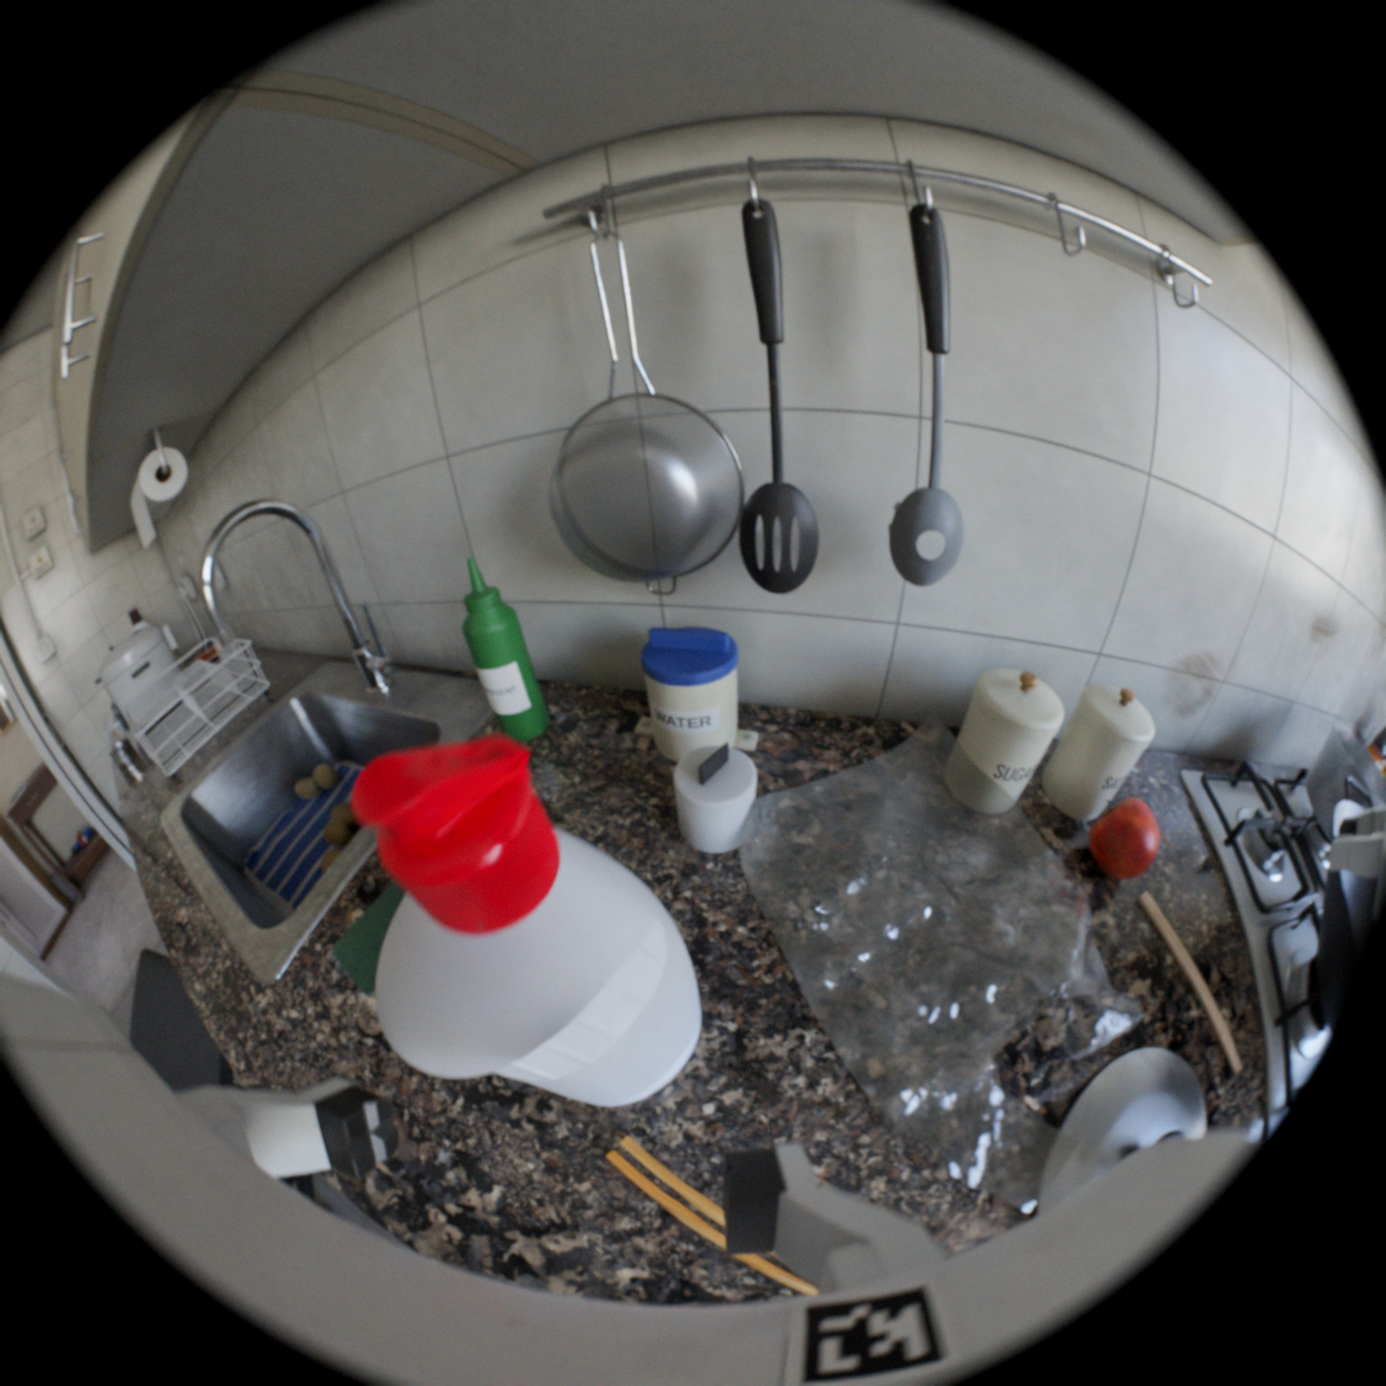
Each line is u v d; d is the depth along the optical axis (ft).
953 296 0.645
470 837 0.214
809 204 0.607
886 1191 0.380
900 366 0.831
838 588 1.286
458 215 0.779
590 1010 0.333
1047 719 0.856
